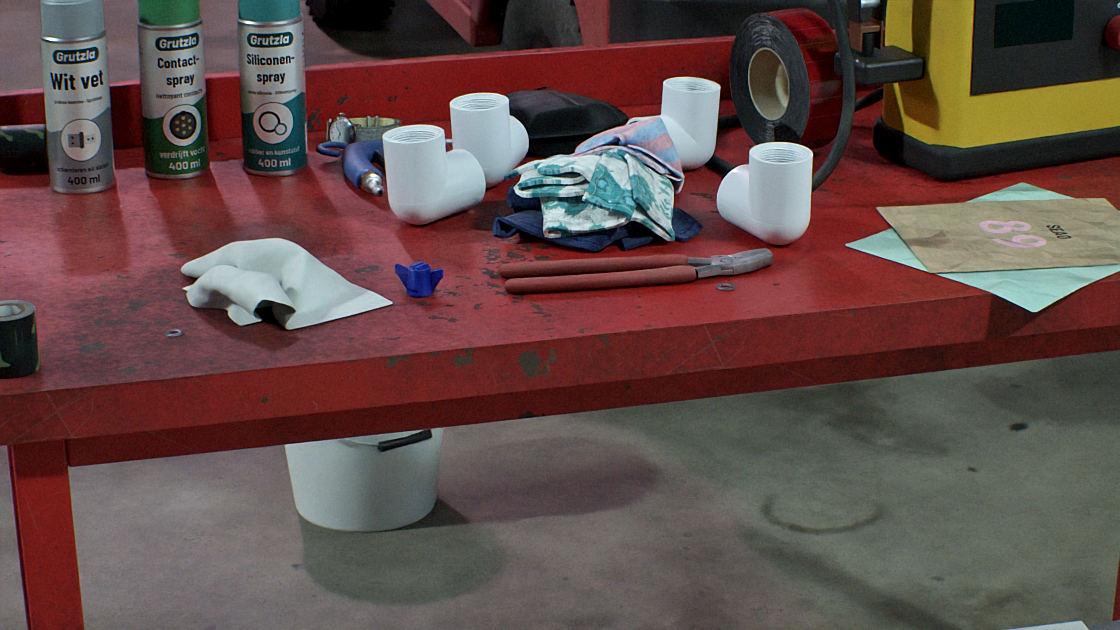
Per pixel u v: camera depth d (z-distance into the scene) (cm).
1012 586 342.5
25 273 206.4
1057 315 204.0
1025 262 208.0
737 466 384.2
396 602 339.0
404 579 346.0
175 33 227.2
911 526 362.3
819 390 414.8
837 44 233.9
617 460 386.6
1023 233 215.8
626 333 192.8
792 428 398.9
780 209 209.4
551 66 253.9
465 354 189.5
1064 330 204.7
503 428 399.2
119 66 633.4
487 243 213.8
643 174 215.3
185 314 196.5
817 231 217.0
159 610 335.8
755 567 349.5
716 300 199.6
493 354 190.2
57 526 189.0
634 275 202.0
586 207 212.0
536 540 358.4
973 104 229.2
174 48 227.7
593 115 238.9
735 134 247.3
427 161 214.3
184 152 231.7
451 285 203.2
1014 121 232.2
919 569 348.3
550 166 214.1
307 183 231.2
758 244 213.5
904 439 394.2
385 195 227.4
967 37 226.3
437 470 367.0
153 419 183.9
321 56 641.1
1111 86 236.5
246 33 228.6
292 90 230.9
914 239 213.9
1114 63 235.3
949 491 374.4
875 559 351.6
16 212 223.1
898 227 217.0
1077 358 428.8
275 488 376.0
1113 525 361.6
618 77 256.5
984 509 367.8
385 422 194.8
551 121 237.4
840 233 216.5
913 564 349.9
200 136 232.5
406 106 250.9
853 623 332.4
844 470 382.4
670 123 231.2
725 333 195.4
